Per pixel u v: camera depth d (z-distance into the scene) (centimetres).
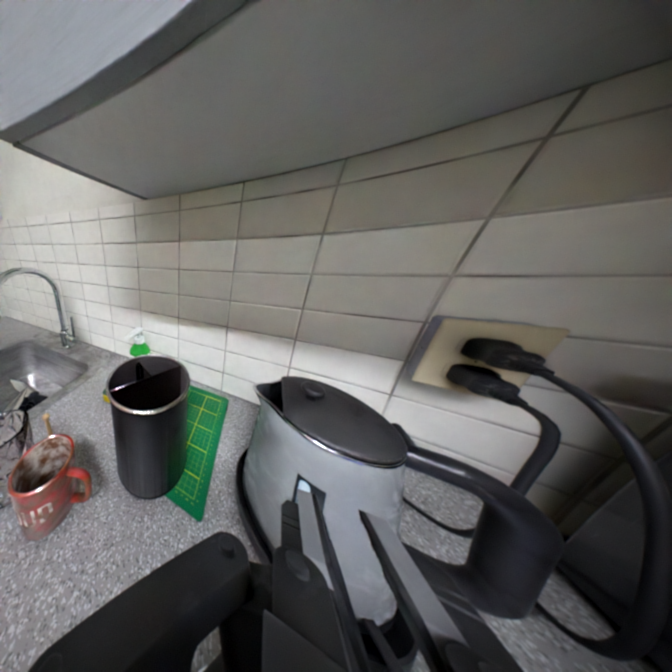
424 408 36.5
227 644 5.7
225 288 47.2
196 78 16.2
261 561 27.8
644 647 22.4
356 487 20.4
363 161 31.6
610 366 28.8
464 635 5.7
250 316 46.1
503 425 33.5
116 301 68.9
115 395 31.6
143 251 56.6
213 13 12.7
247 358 49.5
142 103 18.5
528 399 31.8
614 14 17.9
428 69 18.4
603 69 23.2
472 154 28.0
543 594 29.6
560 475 33.1
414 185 30.2
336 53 15.6
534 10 16.0
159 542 29.3
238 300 46.5
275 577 5.8
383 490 20.2
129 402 33.5
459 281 30.8
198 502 32.8
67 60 17.1
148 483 31.9
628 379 28.7
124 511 32.2
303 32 14.0
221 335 51.4
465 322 29.8
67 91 17.9
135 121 20.8
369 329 36.5
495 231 28.7
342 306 37.3
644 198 25.5
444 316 32.0
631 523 26.7
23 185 77.6
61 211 71.1
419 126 26.4
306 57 15.5
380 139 28.0
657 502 20.6
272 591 5.5
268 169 33.9
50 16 16.9
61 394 55.9
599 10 17.3
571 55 20.5
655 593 21.3
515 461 34.3
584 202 26.5
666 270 26.2
